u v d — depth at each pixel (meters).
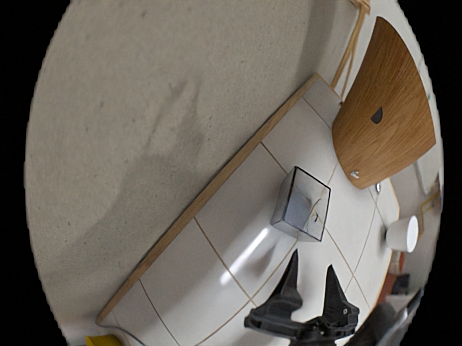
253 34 0.126
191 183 0.240
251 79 0.184
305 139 0.307
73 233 0.063
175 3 0.056
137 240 0.194
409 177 0.377
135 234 0.180
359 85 0.166
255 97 0.225
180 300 0.218
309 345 0.066
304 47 0.227
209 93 0.145
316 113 0.330
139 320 0.192
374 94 0.125
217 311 0.212
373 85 0.121
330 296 0.124
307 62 0.293
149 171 0.141
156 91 0.094
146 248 0.239
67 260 0.052
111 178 0.097
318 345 0.061
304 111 0.332
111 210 0.114
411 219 0.083
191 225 0.262
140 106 0.089
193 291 0.224
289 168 0.288
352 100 0.201
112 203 0.111
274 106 0.317
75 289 0.066
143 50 0.063
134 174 0.123
